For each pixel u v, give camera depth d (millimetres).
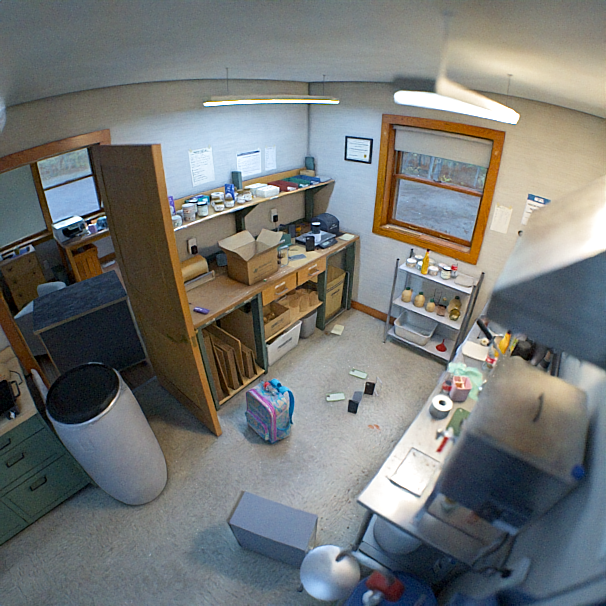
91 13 400
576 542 527
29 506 1511
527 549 773
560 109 1717
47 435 1539
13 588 1196
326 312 3537
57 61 673
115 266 4761
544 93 1349
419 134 2561
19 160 1369
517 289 534
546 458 694
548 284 492
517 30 498
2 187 3257
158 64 1163
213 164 2477
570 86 936
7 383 1451
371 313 3709
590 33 363
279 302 3219
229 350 2488
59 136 1510
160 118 1970
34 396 1677
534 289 513
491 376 949
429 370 3013
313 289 3407
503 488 779
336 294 3545
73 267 3853
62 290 2527
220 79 2171
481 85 1686
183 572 1558
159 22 564
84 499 1852
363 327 3556
